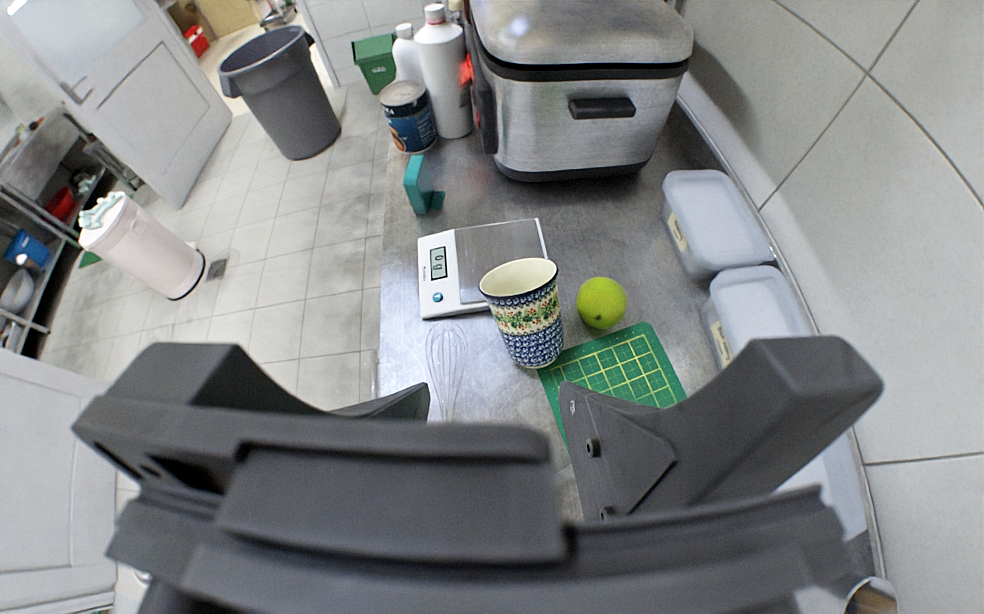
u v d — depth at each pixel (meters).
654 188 0.540
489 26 0.342
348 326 1.428
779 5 0.288
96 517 1.012
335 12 1.761
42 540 0.735
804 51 0.282
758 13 0.325
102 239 1.068
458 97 0.540
